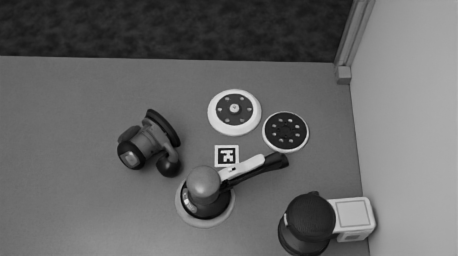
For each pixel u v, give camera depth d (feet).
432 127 2.242
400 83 2.721
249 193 3.529
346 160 3.657
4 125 3.902
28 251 3.332
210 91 4.039
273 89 4.035
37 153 3.753
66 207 3.503
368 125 3.395
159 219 3.436
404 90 2.650
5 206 3.518
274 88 4.040
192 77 4.124
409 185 2.529
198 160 3.687
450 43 2.070
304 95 3.994
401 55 2.717
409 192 2.526
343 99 3.963
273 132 3.749
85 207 3.499
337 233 3.058
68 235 3.387
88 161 3.704
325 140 3.756
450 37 2.072
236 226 3.395
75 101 4.015
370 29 3.412
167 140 3.451
